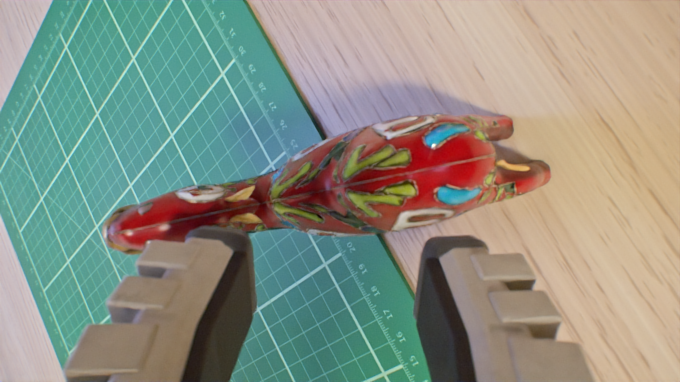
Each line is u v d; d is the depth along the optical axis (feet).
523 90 0.540
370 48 0.641
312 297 0.741
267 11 0.731
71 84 1.050
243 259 0.332
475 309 0.290
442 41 0.585
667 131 0.470
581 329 0.538
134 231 0.378
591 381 0.247
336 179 0.373
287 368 0.791
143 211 0.385
